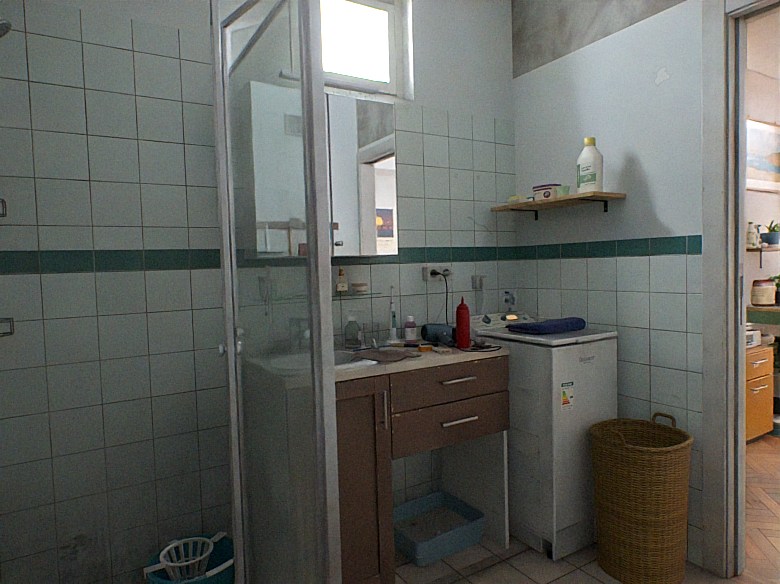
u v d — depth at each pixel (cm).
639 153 209.1
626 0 210.7
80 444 169.3
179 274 184.0
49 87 162.5
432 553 201.9
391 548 179.6
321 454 120.0
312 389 119.4
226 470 194.4
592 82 226.4
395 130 229.7
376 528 177.1
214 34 105.1
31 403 162.1
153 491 181.3
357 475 172.7
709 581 186.6
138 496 178.8
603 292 225.9
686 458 182.4
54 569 166.4
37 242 161.8
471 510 225.2
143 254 177.7
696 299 191.8
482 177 257.0
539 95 252.4
